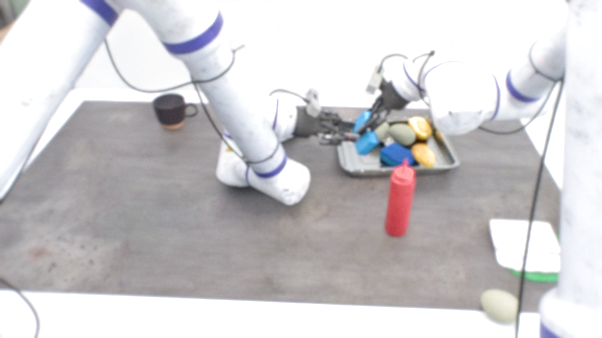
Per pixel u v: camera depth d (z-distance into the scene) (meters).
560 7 1.510
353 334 0.952
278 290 1.036
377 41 1.605
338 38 1.606
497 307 0.943
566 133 0.544
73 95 1.724
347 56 1.642
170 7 0.730
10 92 0.732
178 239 1.157
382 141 1.486
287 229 1.184
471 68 1.643
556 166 1.387
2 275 1.070
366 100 1.694
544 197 1.278
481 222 1.203
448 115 0.985
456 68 1.021
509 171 1.368
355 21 1.570
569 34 0.530
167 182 1.330
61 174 1.359
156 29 0.773
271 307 1.003
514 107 1.009
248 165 1.193
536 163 1.398
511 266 1.075
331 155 1.430
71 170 1.373
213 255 1.116
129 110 1.639
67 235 1.168
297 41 1.620
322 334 0.952
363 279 1.060
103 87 1.760
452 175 1.353
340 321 0.976
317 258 1.109
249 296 1.024
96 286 1.045
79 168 1.381
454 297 1.021
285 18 1.576
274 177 1.138
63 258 1.109
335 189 1.305
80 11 0.760
